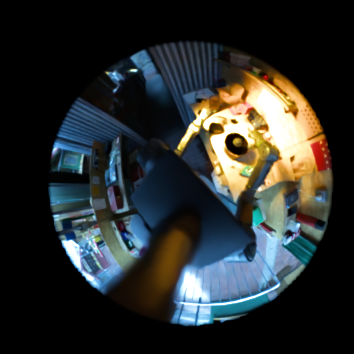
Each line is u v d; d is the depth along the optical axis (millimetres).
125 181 772
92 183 591
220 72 393
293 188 306
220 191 851
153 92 1846
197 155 1465
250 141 493
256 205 665
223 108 533
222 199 1353
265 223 779
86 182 622
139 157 187
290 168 270
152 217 148
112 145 830
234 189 523
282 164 330
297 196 283
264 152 215
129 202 743
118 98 668
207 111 392
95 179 645
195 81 531
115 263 2569
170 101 1637
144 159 187
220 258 118
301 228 232
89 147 558
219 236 121
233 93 451
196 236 72
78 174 484
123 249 651
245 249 132
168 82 478
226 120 531
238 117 507
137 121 1261
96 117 395
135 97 1146
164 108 1664
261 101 318
